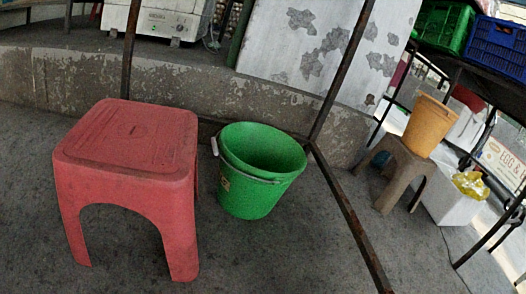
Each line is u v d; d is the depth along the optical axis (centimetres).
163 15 70.1
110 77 60.3
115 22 66.7
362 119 84.5
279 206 65.5
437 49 87.0
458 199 71.9
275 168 66.2
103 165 23.6
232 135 60.0
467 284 48.4
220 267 42.5
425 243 66.9
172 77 64.9
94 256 32.0
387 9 60.7
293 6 59.0
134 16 45.9
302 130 83.2
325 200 74.7
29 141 44.7
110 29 67.4
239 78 69.0
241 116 76.4
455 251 65.6
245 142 64.6
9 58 41.7
